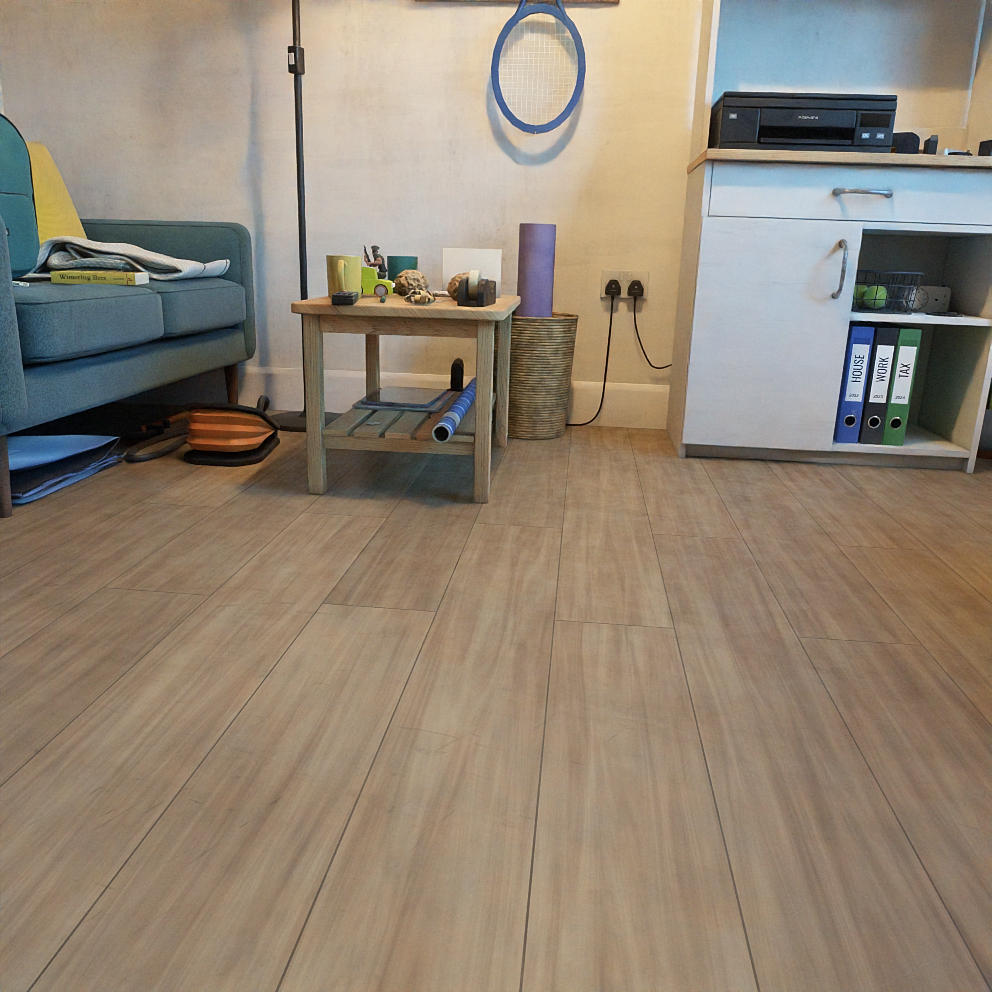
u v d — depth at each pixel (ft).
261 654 3.695
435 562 4.858
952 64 7.708
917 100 7.820
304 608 4.181
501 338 7.503
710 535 5.490
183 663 3.592
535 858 2.498
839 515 6.018
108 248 7.073
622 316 8.643
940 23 7.626
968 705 3.447
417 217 8.578
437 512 5.789
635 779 2.894
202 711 3.227
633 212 8.354
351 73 8.260
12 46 8.510
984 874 2.480
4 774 2.800
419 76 8.206
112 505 5.711
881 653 3.891
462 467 7.020
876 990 2.069
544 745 3.079
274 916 2.246
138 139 8.642
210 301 7.584
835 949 2.193
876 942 2.219
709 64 7.086
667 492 6.468
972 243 7.509
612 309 8.557
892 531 5.692
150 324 6.550
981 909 2.342
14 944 2.121
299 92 7.671
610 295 8.569
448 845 2.541
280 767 2.896
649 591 4.535
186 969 2.069
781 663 3.765
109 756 2.922
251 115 8.465
